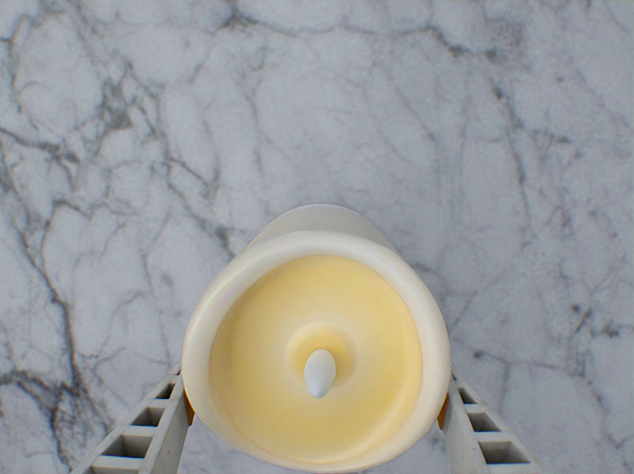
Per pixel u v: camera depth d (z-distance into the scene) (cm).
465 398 14.3
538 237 24.9
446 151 24.4
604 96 23.9
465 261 25.2
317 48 23.9
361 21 23.7
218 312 12.6
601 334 25.6
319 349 14.1
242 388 14.6
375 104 24.2
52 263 25.6
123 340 26.1
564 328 25.5
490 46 23.7
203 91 24.3
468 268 25.2
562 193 24.6
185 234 25.2
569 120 24.1
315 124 24.4
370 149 24.5
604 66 23.7
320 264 14.0
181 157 24.7
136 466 11.3
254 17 23.7
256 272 12.9
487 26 23.6
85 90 24.3
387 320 14.2
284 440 14.8
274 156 24.6
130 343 26.1
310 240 13.3
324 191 24.8
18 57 24.1
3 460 27.3
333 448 14.8
